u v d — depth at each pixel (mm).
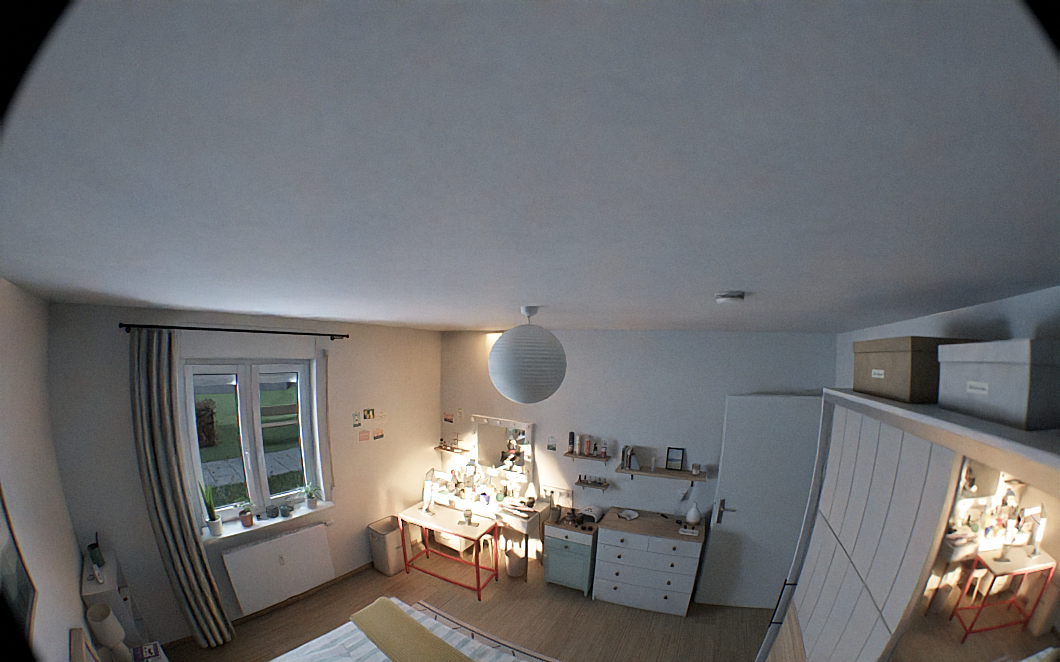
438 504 3445
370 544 2949
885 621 432
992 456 237
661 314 1868
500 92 255
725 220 515
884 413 680
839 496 977
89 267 403
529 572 3213
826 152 263
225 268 739
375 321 2738
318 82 200
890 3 66
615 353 3146
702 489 2771
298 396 2520
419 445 3734
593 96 258
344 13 136
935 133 151
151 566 1033
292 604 2032
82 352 796
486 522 2980
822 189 342
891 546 539
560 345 1712
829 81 166
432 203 504
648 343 3014
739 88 213
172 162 223
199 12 74
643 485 3009
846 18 99
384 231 618
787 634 1055
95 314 877
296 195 410
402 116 277
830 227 450
